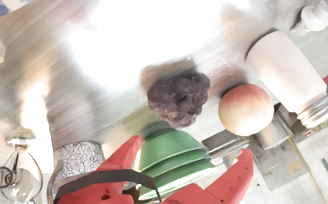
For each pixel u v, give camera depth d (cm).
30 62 12.1
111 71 15.9
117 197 7.1
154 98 17.6
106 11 11.3
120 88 18.3
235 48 19.3
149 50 15.4
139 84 18.8
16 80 12.9
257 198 226.3
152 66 17.2
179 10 13.1
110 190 9.0
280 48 17.4
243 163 10.3
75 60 13.6
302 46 24.1
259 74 19.8
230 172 9.6
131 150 12.5
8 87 13.0
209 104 29.6
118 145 30.7
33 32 10.5
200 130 39.9
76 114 19.3
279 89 17.8
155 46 15.3
